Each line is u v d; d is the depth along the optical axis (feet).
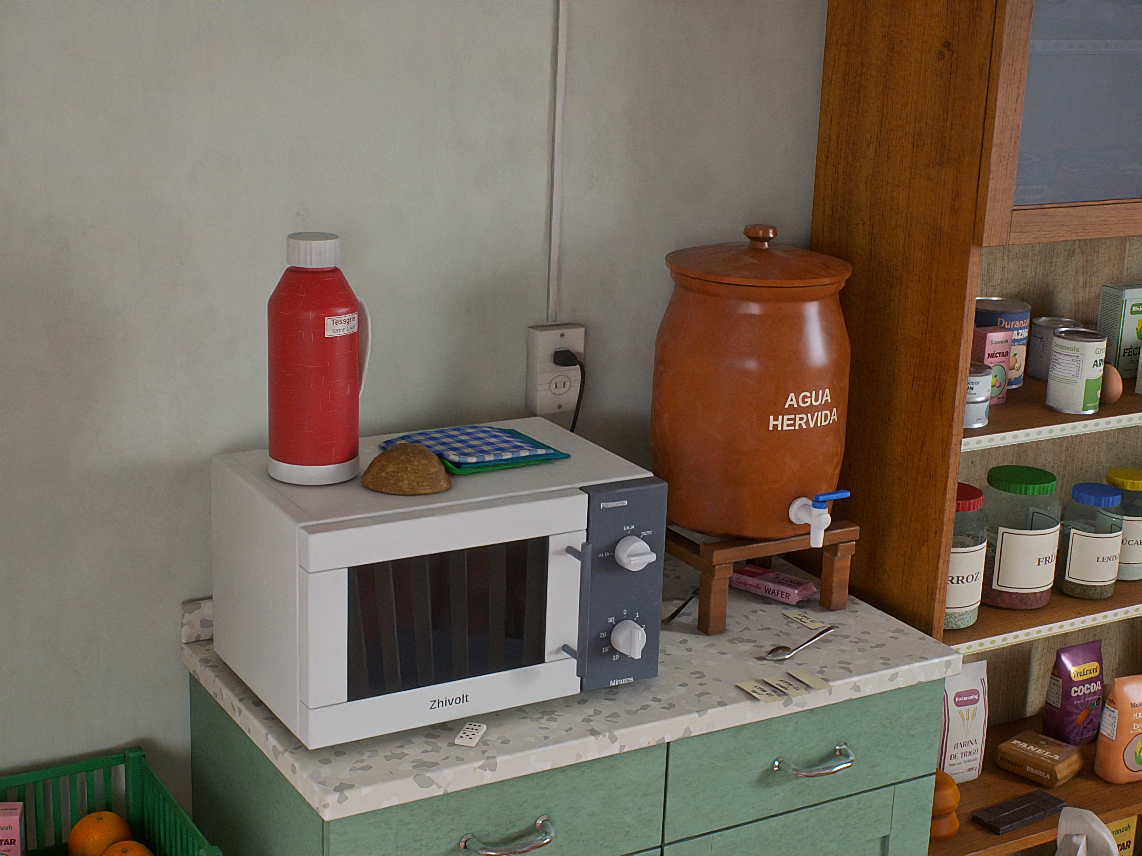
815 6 8.267
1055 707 9.665
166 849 7.074
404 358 7.648
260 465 6.852
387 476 6.583
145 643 7.375
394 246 7.491
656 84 7.939
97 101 6.716
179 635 7.444
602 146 7.879
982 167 7.466
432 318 7.668
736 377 7.378
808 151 8.458
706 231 8.277
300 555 6.221
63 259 6.802
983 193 7.477
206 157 6.984
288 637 6.411
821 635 7.582
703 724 6.916
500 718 6.775
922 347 7.896
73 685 7.261
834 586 7.919
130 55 6.735
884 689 7.369
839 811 7.493
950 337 7.734
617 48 7.792
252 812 6.913
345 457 6.662
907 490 8.086
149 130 6.844
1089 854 5.780
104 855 6.860
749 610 7.934
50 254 6.772
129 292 6.965
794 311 7.382
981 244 7.519
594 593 6.815
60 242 6.780
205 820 7.449
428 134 7.440
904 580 8.171
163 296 7.038
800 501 7.553
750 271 7.346
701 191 8.206
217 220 7.071
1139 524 8.945
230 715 6.918
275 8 6.973
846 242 8.270
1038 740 9.488
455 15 7.365
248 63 6.974
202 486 7.326
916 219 7.841
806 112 8.394
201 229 7.048
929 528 7.985
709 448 7.492
